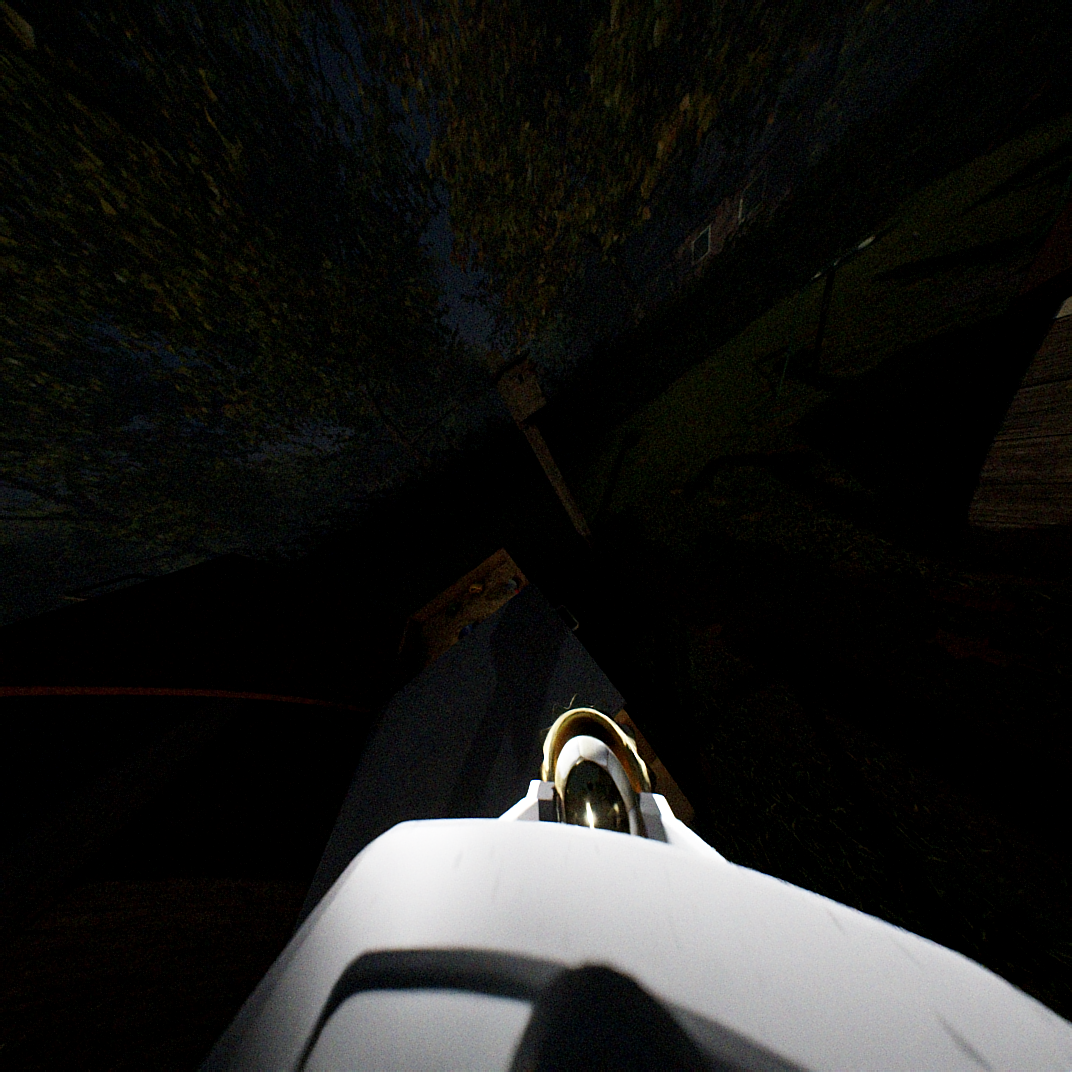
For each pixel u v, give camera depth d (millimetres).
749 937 81
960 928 631
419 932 83
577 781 137
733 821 754
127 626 809
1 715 3028
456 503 4173
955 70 5367
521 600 1007
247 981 1103
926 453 1327
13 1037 908
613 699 550
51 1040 938
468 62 7639
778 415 2182
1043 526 897
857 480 1376
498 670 780
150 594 892
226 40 8701
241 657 860
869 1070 69
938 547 1040
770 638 985
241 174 6439
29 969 876
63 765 3515
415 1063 69
